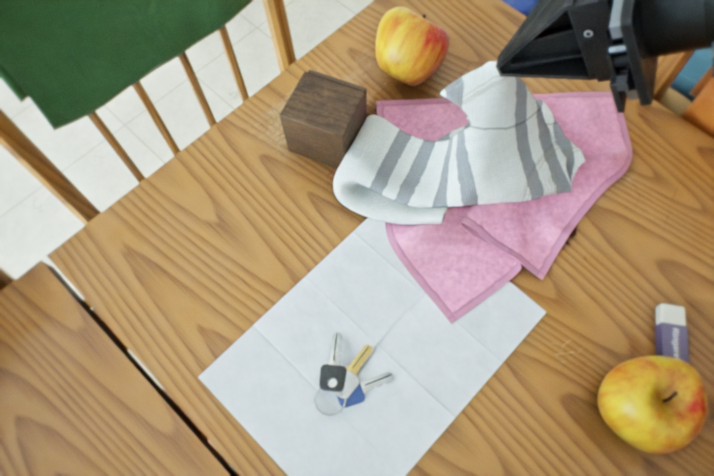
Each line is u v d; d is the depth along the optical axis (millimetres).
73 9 584
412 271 534
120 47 648
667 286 530
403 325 514
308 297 525
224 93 1547
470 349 505
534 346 507
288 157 586
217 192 570
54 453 471
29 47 576
